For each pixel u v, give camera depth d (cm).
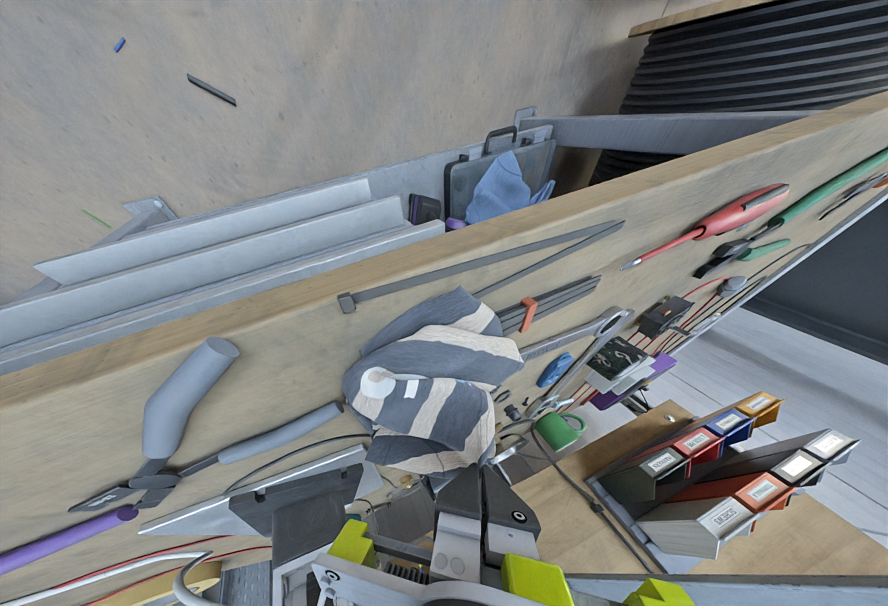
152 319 14.3
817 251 80.3
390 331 12.5
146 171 49.2
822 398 89.3
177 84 43.3
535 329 19.9
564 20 58.2
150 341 9.5
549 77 65.6
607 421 94.4
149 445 10.5
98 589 23.1
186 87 43.9
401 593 8.2
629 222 14.3
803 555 46.5
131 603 24.9
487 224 12.7
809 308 86.3
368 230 24.6
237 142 51.4
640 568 48.3
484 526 11.1
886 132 19.4
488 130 69.1
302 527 22.5
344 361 13.1
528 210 13.2
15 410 8.1
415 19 48.9
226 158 52.4
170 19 38.8
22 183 44.4
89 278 27.8
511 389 29.8
